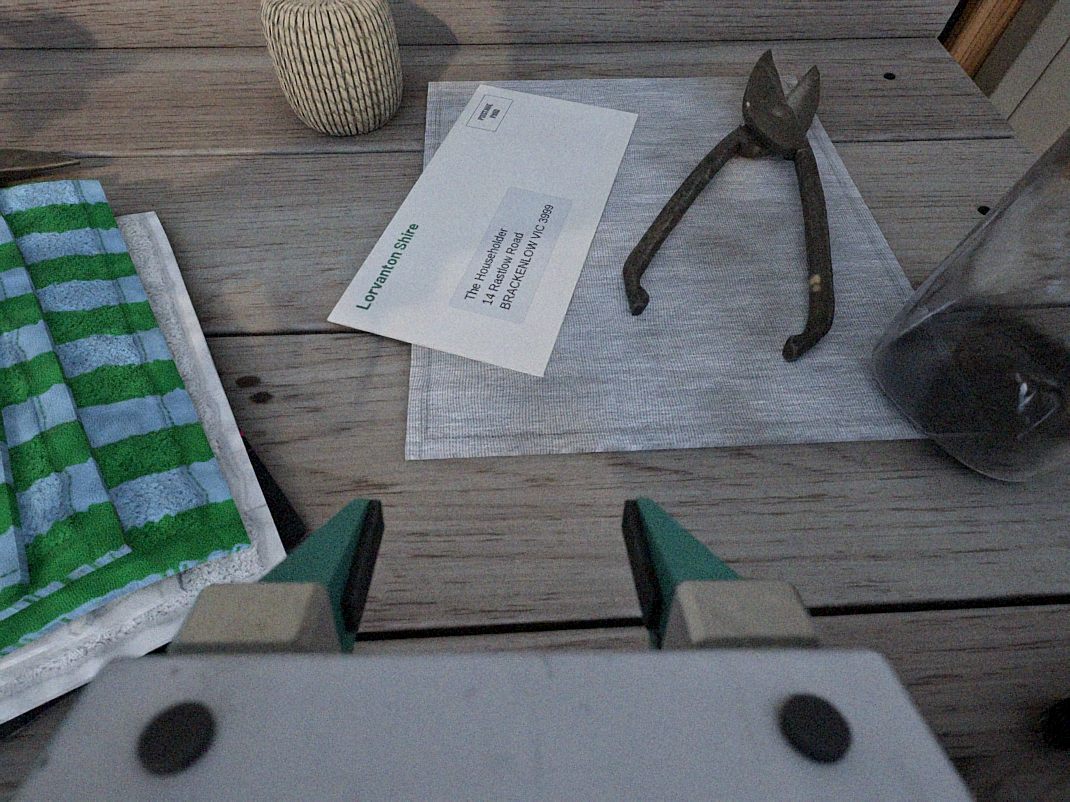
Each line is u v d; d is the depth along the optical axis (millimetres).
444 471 246
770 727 56
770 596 79
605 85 401
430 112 381
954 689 204
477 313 286
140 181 345
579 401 262
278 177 349
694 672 61
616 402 262
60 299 255
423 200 331
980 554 230
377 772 52
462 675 60
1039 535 235
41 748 191
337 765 52
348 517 103
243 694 57
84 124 374
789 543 232
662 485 244
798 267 309
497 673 60
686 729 55
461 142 360
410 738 54
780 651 63
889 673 61
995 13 461
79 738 53
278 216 330
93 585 189
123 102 388
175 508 209
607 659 62
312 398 265
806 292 299
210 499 216
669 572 89
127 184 343
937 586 223
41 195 289
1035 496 244
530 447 249
